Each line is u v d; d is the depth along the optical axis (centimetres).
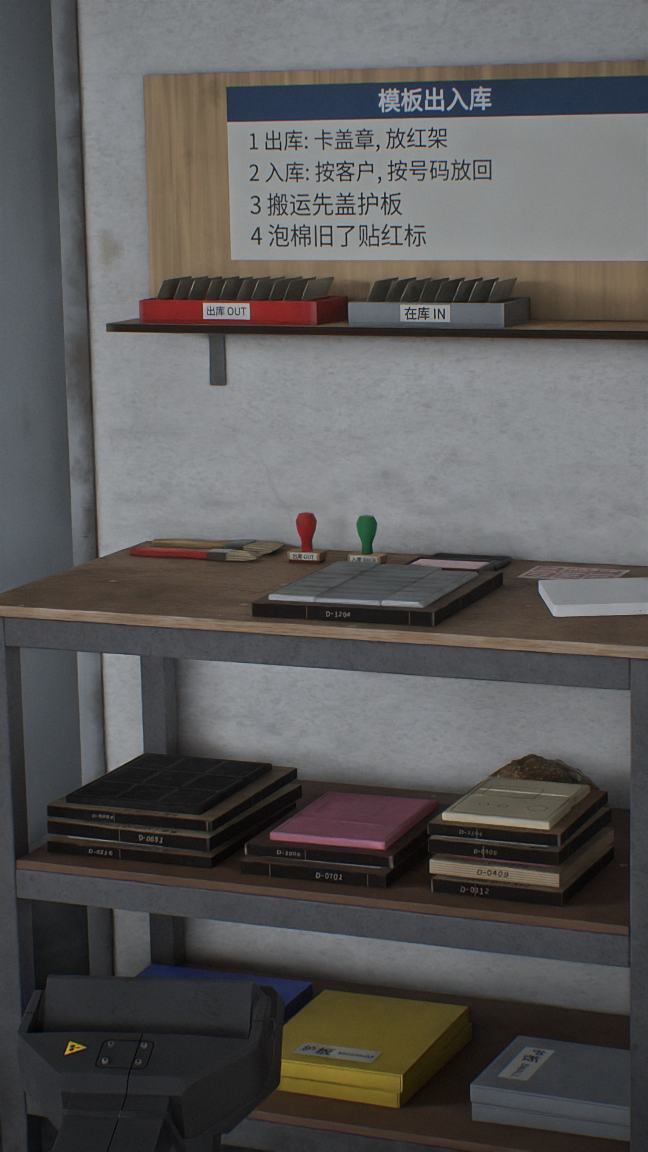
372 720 359.8
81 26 358.7
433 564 335.4
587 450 340.1
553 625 300.9
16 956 330.1
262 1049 103.1
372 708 359.5
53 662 390.4
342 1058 324.6
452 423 347.1
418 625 302.4
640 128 328.6
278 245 351.6
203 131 353.1
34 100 374.7
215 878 317.7
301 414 355.8
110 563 349.5
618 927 296.2
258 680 365.9
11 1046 332.9
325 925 311.2
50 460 384.3
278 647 307.1
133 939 382.0
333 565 330.1
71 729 391.2
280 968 372.8
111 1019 104.9
